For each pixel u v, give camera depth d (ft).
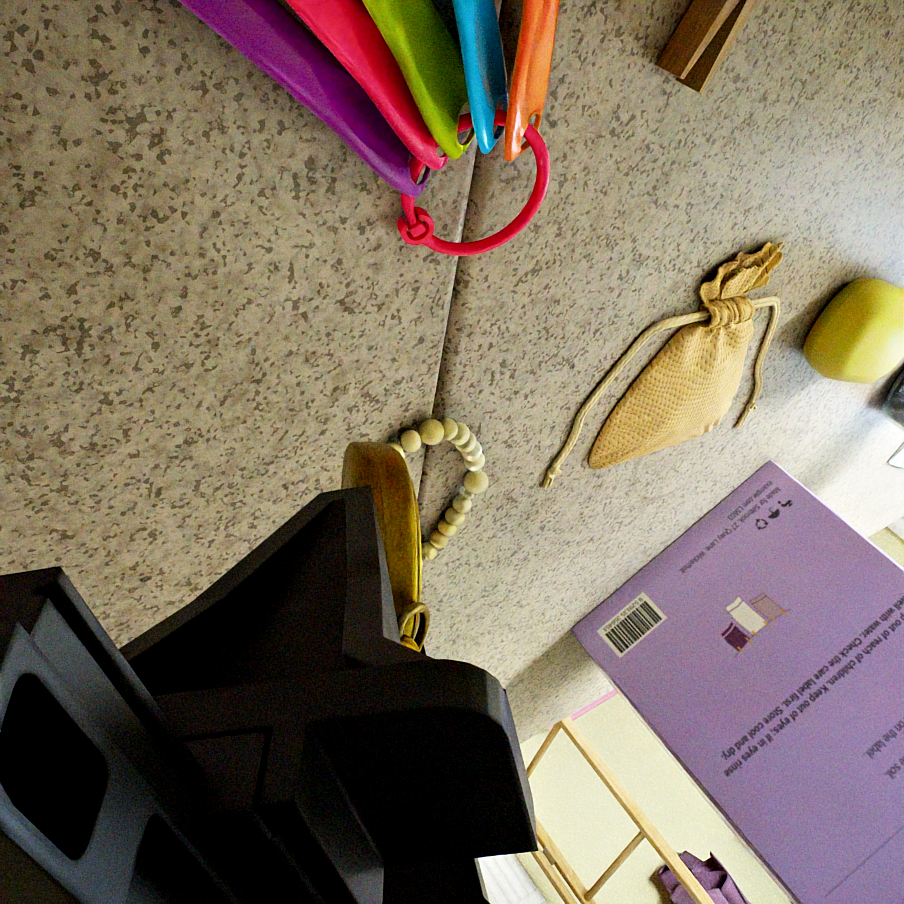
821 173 1.037
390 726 0.239
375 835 0.279
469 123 0.637
